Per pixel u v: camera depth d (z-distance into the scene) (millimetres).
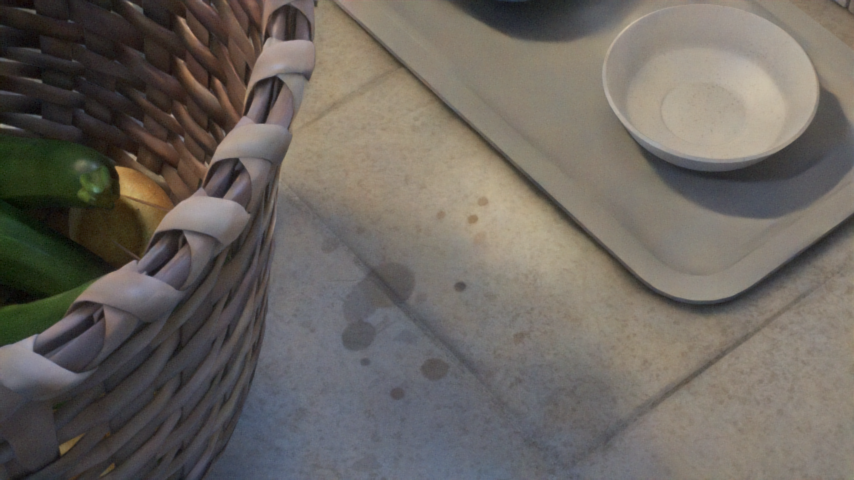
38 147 993
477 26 1197
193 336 755
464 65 1175
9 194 1005
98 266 1012
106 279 667
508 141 1124
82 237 1041
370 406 1015
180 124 1026
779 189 1113
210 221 686
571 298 1064
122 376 715
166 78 1012
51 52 1058
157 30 990
